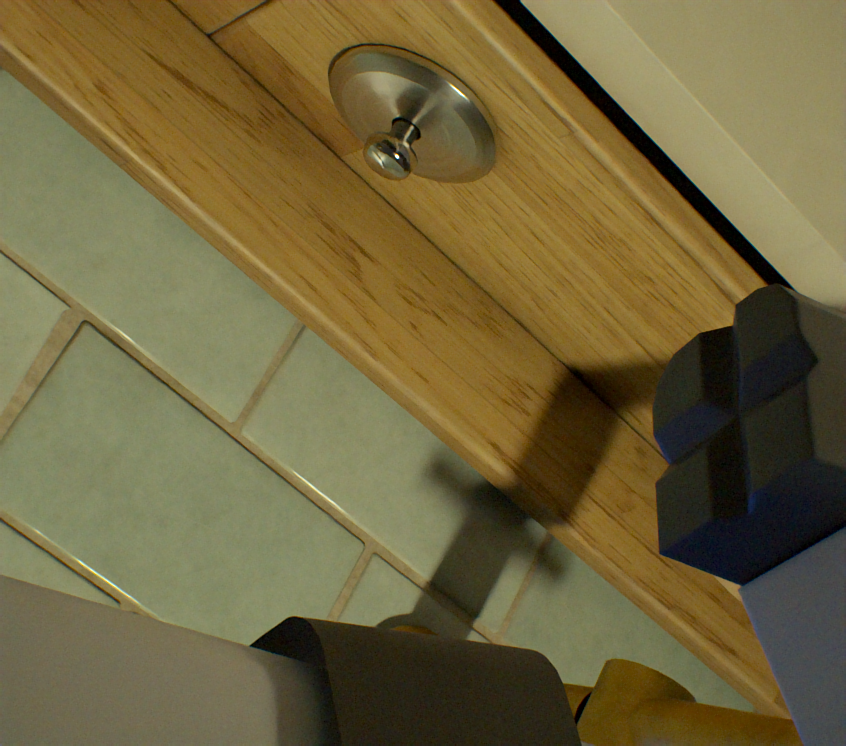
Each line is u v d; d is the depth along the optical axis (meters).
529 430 0.661
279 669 0.070
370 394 0.644
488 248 0.626
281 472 0.619
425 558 0.652
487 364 0.651
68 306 0.574
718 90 0.523
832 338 0.119
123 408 0.581
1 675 0.062
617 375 0.664
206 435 0.600
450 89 0.539
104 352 0.579
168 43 0.581
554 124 0.537
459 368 0.643
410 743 0.069
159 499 0.586
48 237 0.571
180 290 0.600
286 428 0.620
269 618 0.608
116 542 0.575
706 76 0.521
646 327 0.620
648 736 0.503
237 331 0.612
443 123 0.554
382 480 0.644
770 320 0.120
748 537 0.120
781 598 0.123
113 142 0.566
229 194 0.589
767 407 0.117
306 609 0.618
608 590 0.708
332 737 0.069
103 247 0.583
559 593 0.691
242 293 0.615
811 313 0.119
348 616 0.629
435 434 0.648
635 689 0.517
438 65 0.540
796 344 0.117
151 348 0.591
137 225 0.592
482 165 0.568
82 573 0.568
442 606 0.656
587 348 0.656
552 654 0.686
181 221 0.603
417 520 0.652
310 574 0.621
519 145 0.557
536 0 0.512
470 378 0.646
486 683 0.074
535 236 0.602
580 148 0.541
